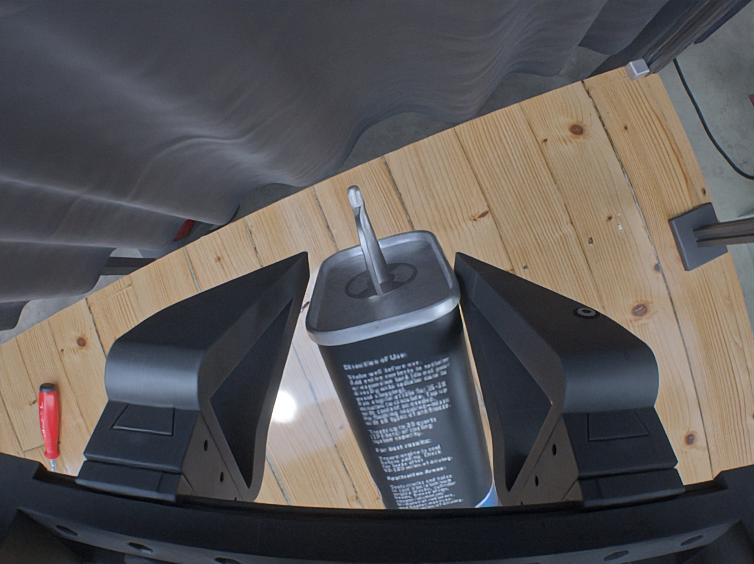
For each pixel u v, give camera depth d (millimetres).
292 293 129
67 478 66
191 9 163
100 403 519
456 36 277
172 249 1068
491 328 123
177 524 59
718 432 425
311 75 285
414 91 399
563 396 71
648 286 434
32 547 58
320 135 370
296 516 63
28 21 123
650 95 426
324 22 245
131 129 255
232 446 104
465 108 415
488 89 403
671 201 428
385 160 466
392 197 466
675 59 1081
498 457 106
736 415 421
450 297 122
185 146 312
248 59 219
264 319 106
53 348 527
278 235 483
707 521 54
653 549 57
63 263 437
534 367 83
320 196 476
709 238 393
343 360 128
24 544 57
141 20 152
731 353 421
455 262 143
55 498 60
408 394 132
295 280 132
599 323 84
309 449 485
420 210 463
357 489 479
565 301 97
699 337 427
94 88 195
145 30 158
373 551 56
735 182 1080
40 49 147
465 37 276
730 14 875
